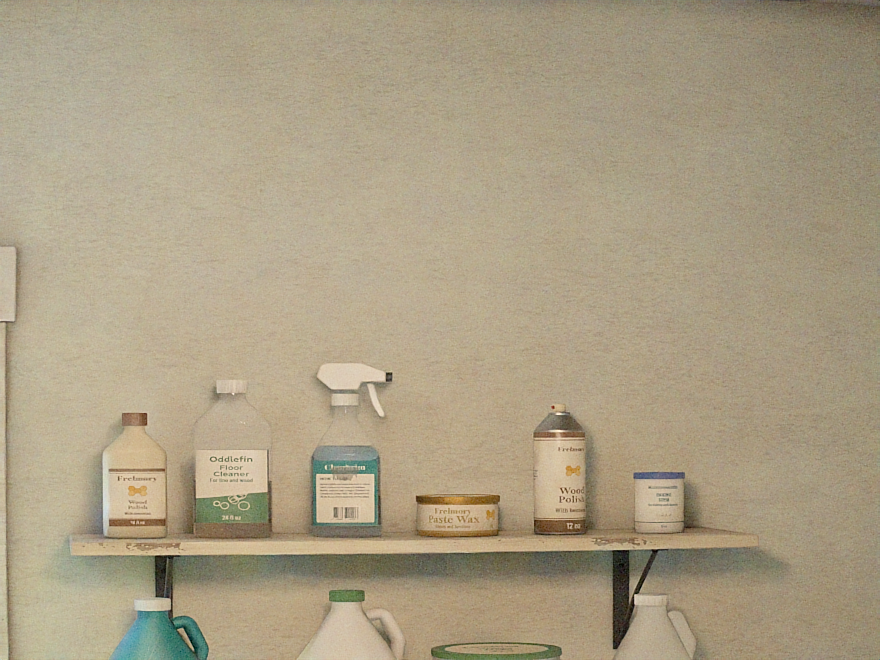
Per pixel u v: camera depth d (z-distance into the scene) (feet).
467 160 9.356
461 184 9.344
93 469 8.987
